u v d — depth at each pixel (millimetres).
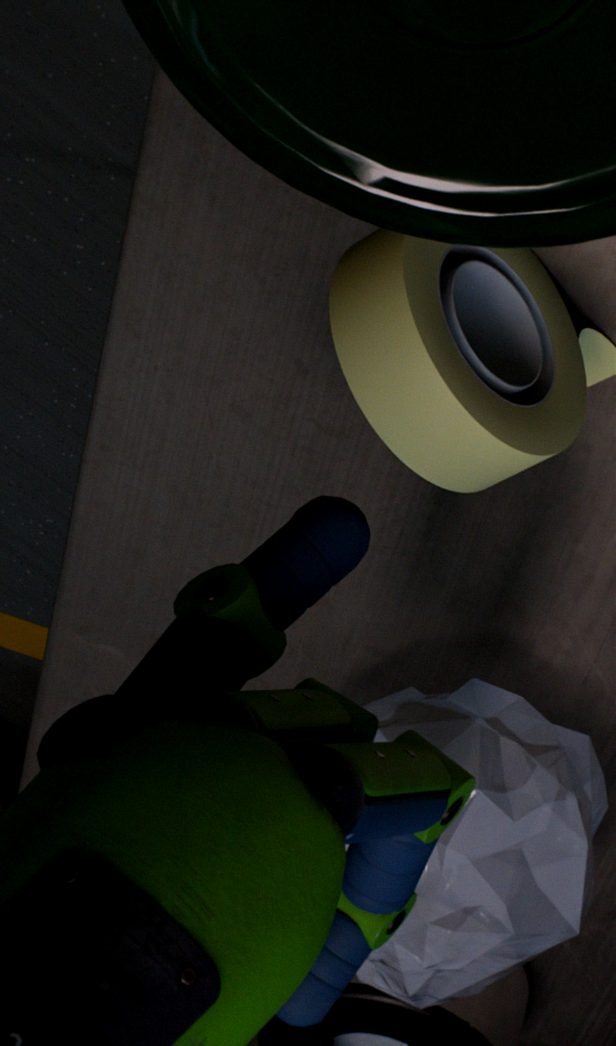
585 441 474
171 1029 331
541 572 505
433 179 255
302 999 449
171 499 518
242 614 415
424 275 410
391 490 499
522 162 250
